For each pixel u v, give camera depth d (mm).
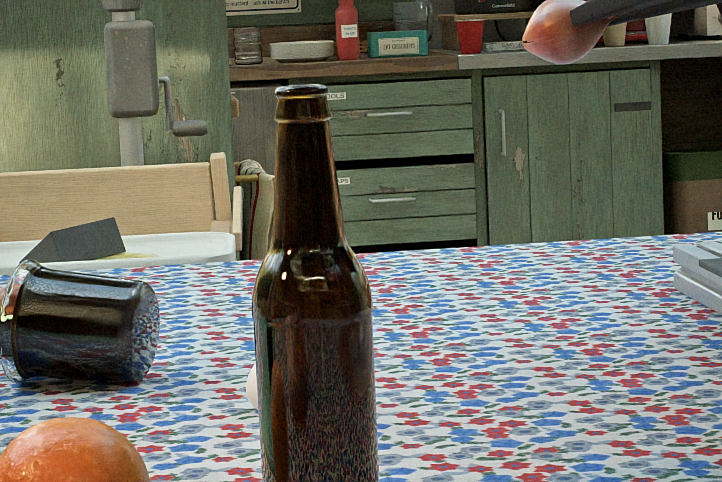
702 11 5395
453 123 5186
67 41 3440
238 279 1822
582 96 5222
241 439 1167
